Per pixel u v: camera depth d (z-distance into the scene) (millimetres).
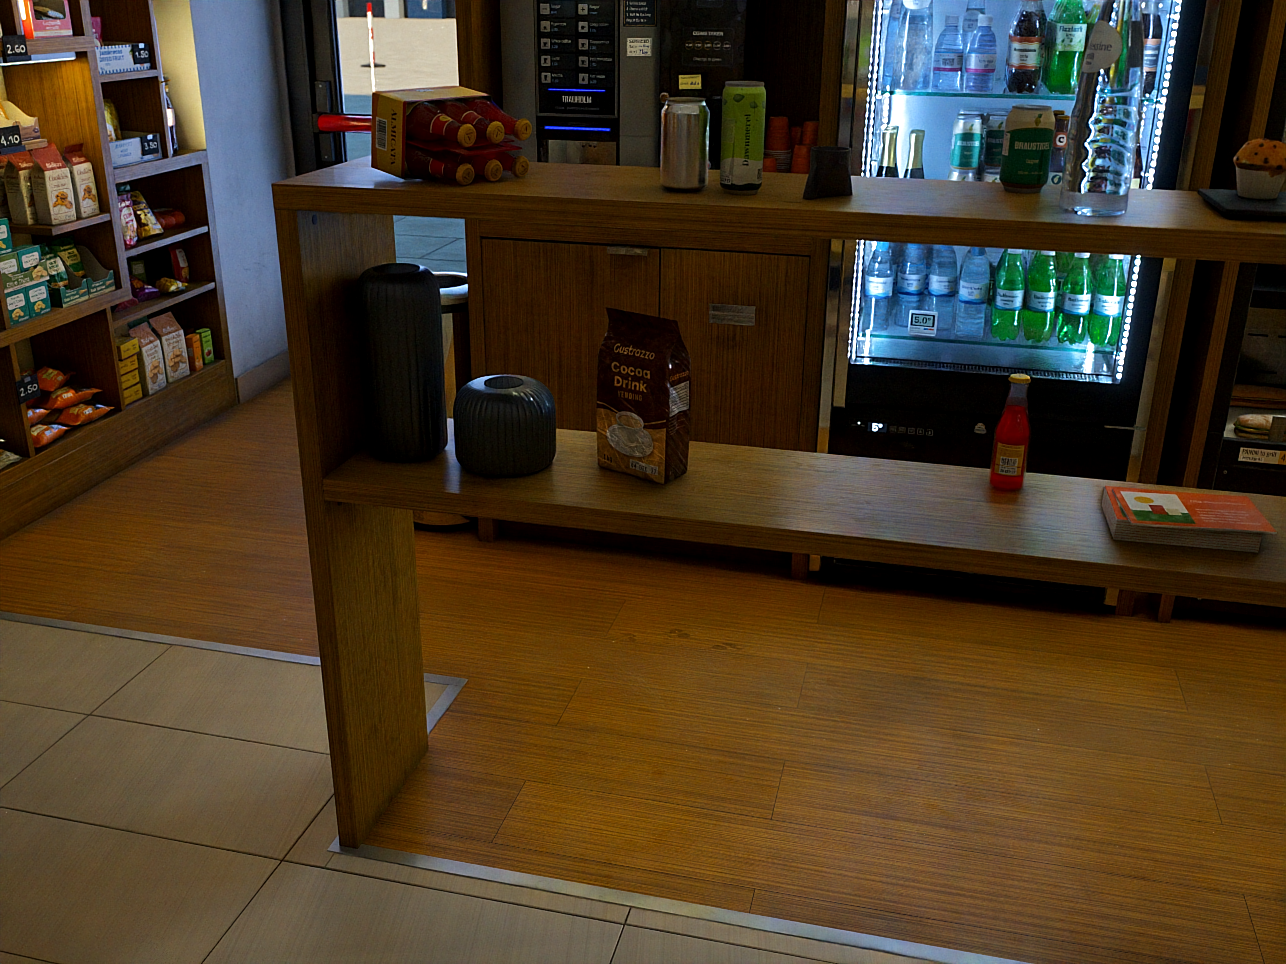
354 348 1957
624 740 2481
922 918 2013
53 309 3489
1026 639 2876
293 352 1824
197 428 4183
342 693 2040
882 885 2086
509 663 2758
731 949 1945
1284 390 3130
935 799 2308
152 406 3936
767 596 3069
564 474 1919
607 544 3322
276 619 2938
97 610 2972
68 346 3755
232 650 2796
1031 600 3059
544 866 2125
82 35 3458
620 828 2222
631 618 2957
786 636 2882
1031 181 1690
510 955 1931
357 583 2053
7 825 2213
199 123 4057
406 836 2196
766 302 2920
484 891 2065
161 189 4136
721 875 2107
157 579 3129
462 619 2946
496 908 2029
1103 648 2840
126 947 1937
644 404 1855
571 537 3342
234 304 4340
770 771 2387
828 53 2682
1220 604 2937
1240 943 1963
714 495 1845
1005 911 2029
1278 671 2749
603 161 3124
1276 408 3127
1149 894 2069
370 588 2105
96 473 3698
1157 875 2113
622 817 2252
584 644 2840
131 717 2542
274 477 3777
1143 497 1758
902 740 2488
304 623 2921
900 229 1544
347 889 2067
